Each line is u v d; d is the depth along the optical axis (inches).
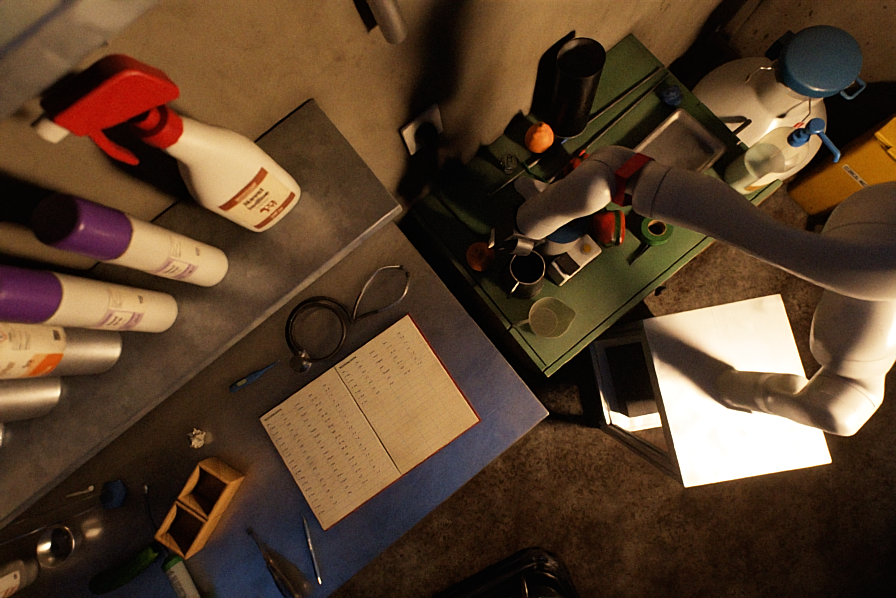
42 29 6.31
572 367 67.74
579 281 37.38
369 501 32.92
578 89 32.58
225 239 19.95
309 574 32.45
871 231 14.99
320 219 19.76
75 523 34.27
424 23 21.79
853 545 61.38
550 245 32.23
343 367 34.05
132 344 19.52
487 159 39.62
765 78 45.75
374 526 32.63
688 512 63.52
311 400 33.85
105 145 12.15
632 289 36.96
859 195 16.25
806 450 36.91
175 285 19.79
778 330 38.50
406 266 35.42
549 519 64.73
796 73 41.42
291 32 17.30
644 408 56.74
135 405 19.09
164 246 15.91
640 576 62.73
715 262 68.54
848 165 57.38
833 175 60.21
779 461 36.93
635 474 64.80
